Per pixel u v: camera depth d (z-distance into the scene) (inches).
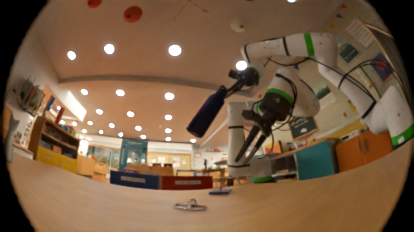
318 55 11.80
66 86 65.48
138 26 51.32
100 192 7.17
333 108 45.35
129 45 63.70
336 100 42.78
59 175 5.42
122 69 83.73
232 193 13.43
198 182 57.27
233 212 6.23
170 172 120.90
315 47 10.78
